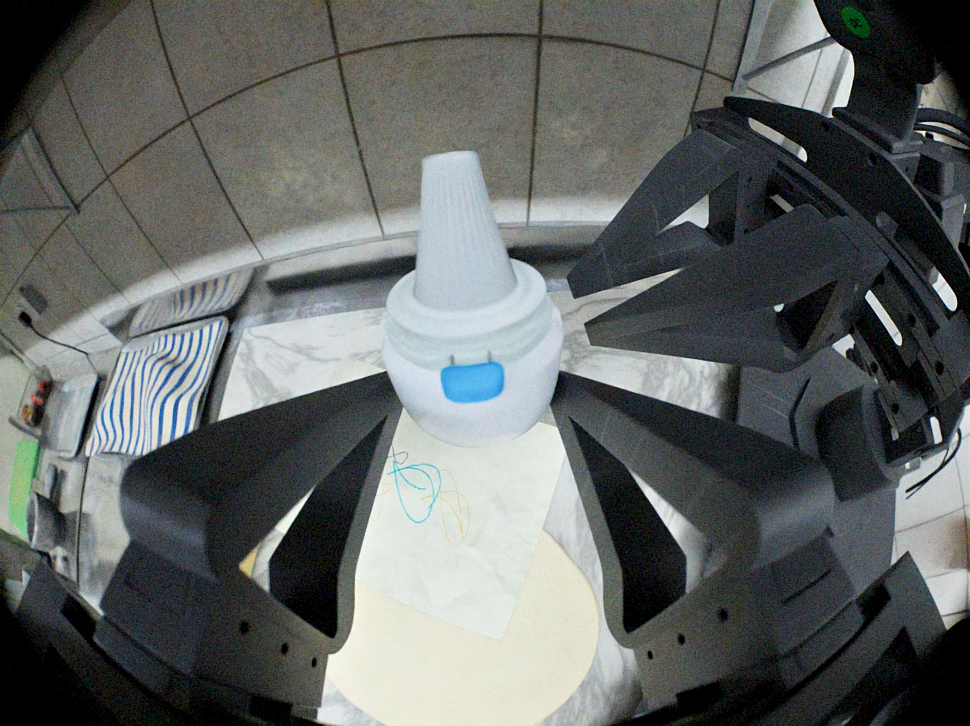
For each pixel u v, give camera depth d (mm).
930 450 93
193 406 334
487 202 53
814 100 198
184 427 323
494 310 58
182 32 103
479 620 227
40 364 399
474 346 57
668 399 339
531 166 348
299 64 197
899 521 354
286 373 363
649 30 191
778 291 53
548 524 276
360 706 171
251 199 317
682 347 85
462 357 57
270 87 208
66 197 152
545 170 353
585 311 406
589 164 347
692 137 81
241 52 160
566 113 288
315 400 58
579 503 285
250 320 451
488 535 270
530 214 410
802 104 212
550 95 269
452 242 52
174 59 124
